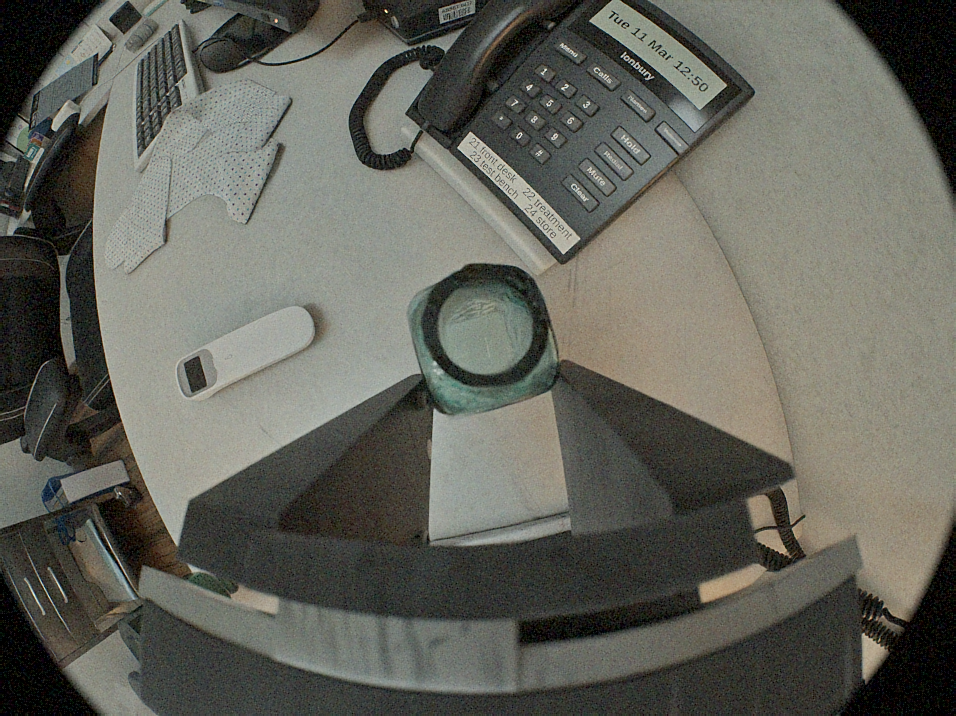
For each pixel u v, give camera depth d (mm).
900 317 99
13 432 230
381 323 269
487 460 265
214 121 274
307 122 274
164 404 270
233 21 269
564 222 226
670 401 264
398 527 75
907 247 77
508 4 150
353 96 274
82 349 459
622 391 73
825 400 198
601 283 267
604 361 266
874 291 118
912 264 77
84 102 293
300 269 271
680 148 164
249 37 264
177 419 269
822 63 69
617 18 140
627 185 195
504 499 264
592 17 147
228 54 267
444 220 270
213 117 274
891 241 89
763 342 264
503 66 201
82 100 294
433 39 275
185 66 256
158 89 259
